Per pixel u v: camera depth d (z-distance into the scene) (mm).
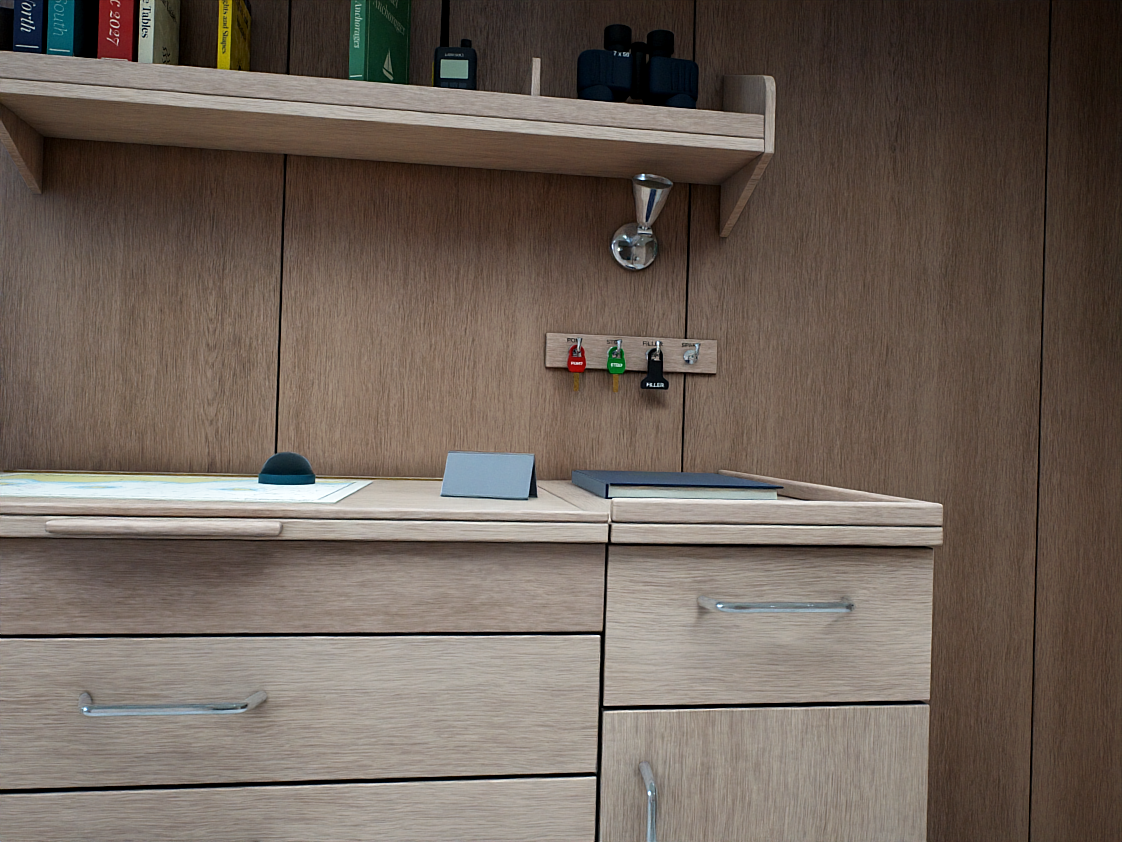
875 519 869
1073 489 1598
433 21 1432
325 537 791
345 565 805
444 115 1245
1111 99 1612
